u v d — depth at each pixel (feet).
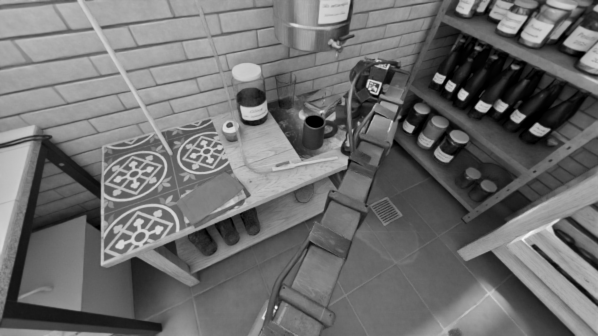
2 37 1.816
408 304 3.608
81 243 2.804
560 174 3.893
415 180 5.131
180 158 2.719
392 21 3.517
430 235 4.339
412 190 4.959
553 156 2.993
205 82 2.845
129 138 2.883
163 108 2.832
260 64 3.030
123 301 3.206
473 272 3.956
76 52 2.085
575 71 2.609
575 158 3.663
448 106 4.169
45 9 1.816
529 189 4.376
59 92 2.245
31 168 2.069
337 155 2.867
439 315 3.535
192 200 2.326
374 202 4.732
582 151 3.573
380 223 4.444
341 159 2.829
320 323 0.681
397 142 5.858
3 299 1.466
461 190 4.539
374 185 4.994
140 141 2.856
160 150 2.781
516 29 3.018
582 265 2.806
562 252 2.944
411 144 5.278
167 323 3.316
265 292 3.621
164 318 3.351
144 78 2.496
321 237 0.833
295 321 0.681
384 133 1.239
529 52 2.864
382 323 3.437
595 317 2.866
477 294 3.743
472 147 5.070
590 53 2.508
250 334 2.872
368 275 3.847
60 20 1.897
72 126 2.508
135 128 2.847
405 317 3.498
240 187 2.450
